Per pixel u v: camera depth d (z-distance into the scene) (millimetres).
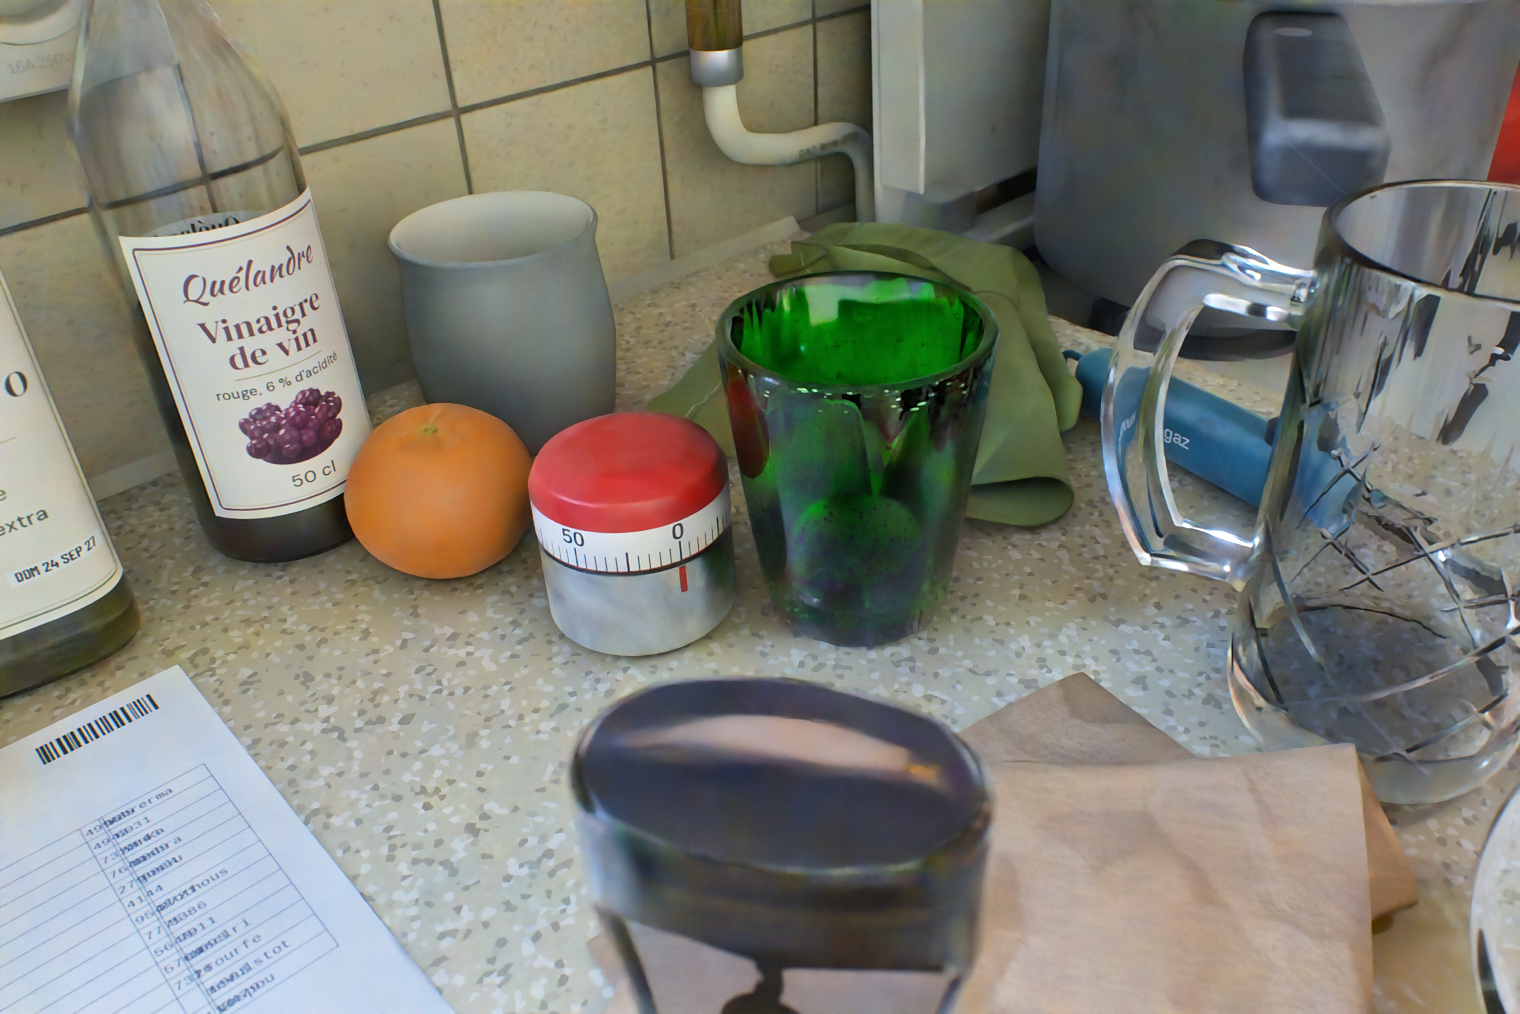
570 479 356
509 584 414
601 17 550
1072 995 255
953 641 379
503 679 373
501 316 446
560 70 546
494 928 297
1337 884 272
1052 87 584
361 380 535
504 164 544
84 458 467
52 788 340
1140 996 255
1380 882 279
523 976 285
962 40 636
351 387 421
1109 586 399
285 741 354
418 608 405
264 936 296
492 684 371
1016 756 335
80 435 463
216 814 330
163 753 351
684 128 606
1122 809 291
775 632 386
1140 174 540
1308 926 266
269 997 282
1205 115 509
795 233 677
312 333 396
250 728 360
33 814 332
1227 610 387
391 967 287
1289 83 384
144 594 418
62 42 374
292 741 354
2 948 295
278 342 387
